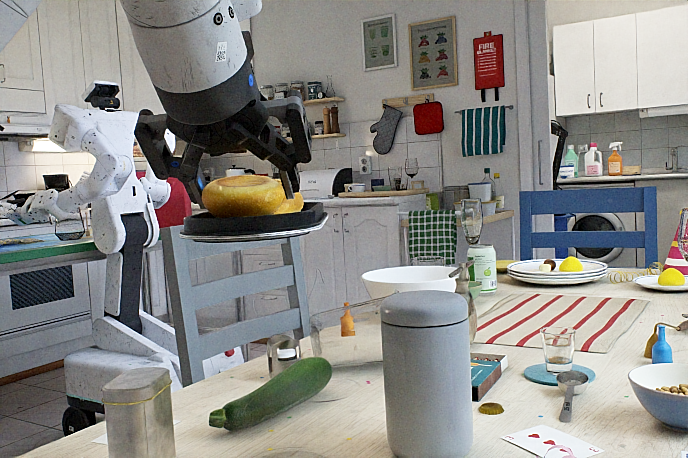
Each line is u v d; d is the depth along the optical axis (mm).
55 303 3784
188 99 476
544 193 2128
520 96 3678
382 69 4132
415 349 654
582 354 1021
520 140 3701
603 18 5182
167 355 2480
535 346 1074
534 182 3734
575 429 738
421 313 650
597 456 668
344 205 3690
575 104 5354
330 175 4113
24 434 2841
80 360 2552
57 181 4173
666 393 690
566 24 5666
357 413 825
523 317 1277
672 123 5304
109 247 2599
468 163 3889
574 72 5335
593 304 1357
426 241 3298
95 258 2739
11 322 3561
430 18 3931
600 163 5420
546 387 881
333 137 4293
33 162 4324
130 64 4528
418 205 3707
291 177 579
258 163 4719
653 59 5022
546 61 3636
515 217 3770
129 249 2668
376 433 758
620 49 5138
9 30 358
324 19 4323
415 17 3981
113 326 2652
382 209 3541
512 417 783
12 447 2704
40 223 3711
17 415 3088
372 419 802
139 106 4558
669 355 934
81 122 2415
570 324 1202
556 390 867
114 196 2612
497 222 3829
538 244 2134
